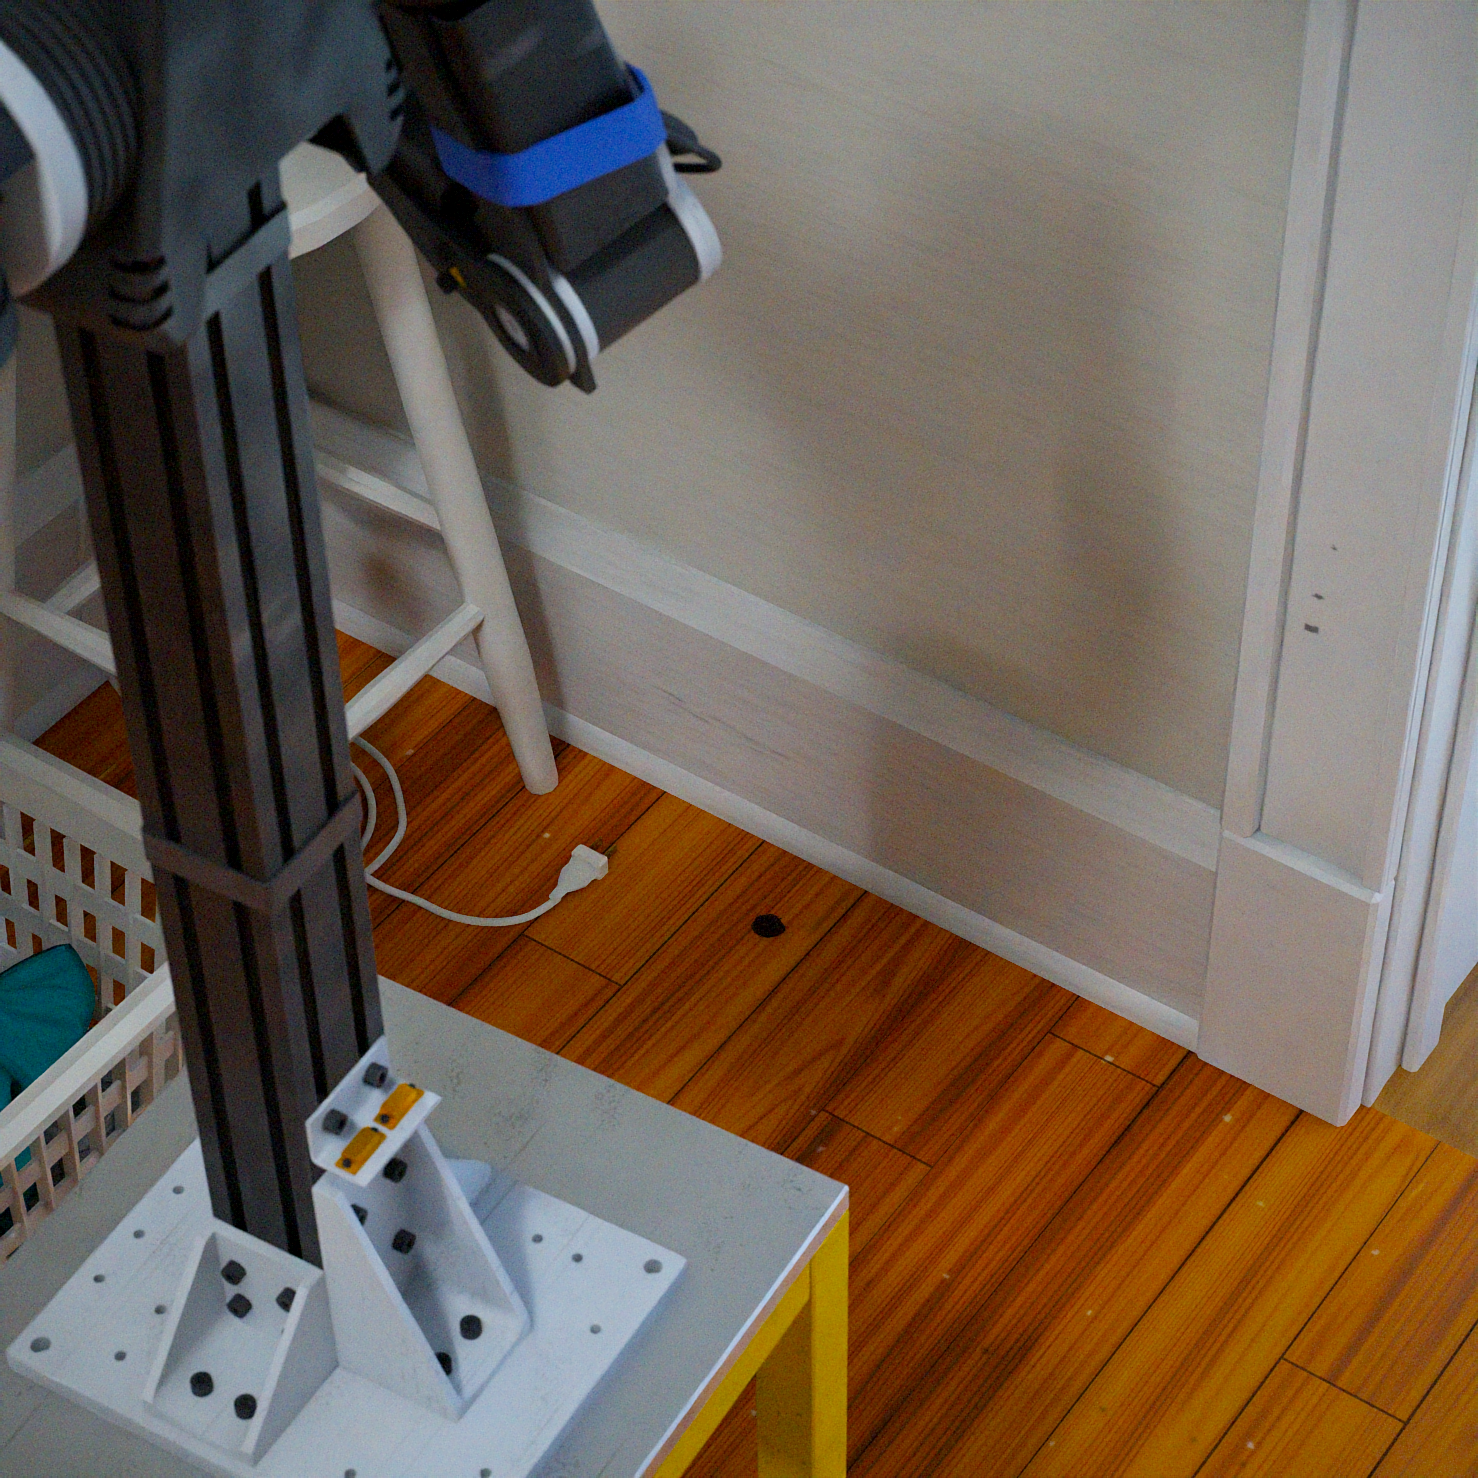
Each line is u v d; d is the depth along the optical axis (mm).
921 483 2292
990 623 2331
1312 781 2213
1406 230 1925
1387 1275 2294
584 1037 2444
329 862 1487
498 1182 1738
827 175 2181
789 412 2326
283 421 1347
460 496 2401
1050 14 2006
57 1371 1664
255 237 1274
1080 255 2098
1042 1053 2428
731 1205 1739
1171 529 2185
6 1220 2202
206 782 1425
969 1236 2320
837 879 2545
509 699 2533
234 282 1272
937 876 2494
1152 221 2051
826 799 2517
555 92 1368
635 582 2502
